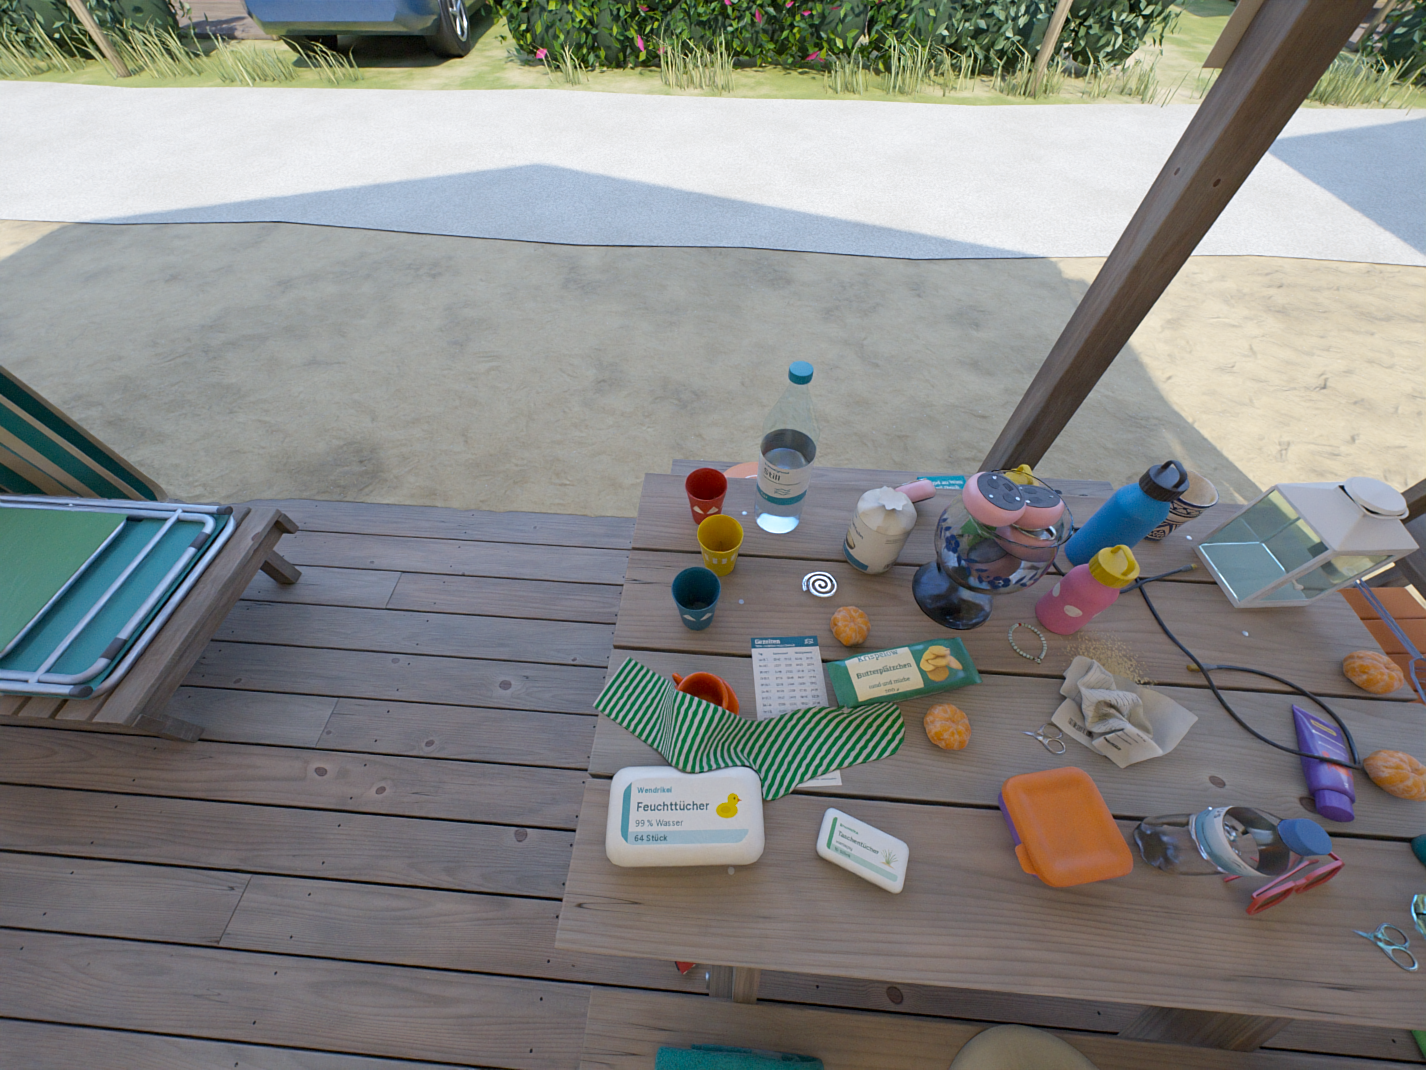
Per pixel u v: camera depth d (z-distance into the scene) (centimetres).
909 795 67.8
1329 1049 106.7
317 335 256.7
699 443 211.7
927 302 273.9
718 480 90.8
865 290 281.3
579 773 137.8
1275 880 59.7
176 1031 108.4
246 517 147.6
